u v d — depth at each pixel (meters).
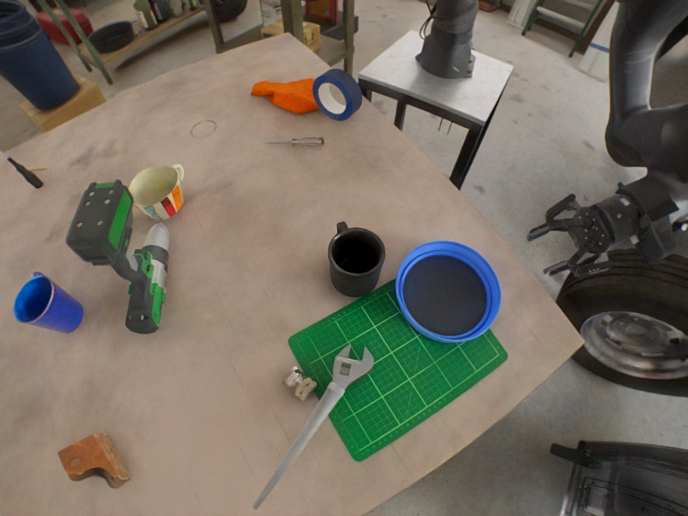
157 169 0.613
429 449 0.441
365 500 0.409
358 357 0.502
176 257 0.586
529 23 2.487
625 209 0.403
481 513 1.004
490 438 1.132
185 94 0.826
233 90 0.823
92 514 0.383
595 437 1.103
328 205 0.637
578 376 1.225
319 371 0.492
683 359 0.837
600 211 0.431
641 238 0.422
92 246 0.344
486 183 1.701
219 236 0.606
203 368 0.495
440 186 0.661
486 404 0.468
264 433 0.452
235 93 0.816
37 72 0.990
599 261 0.431
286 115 0.765
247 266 0.577
